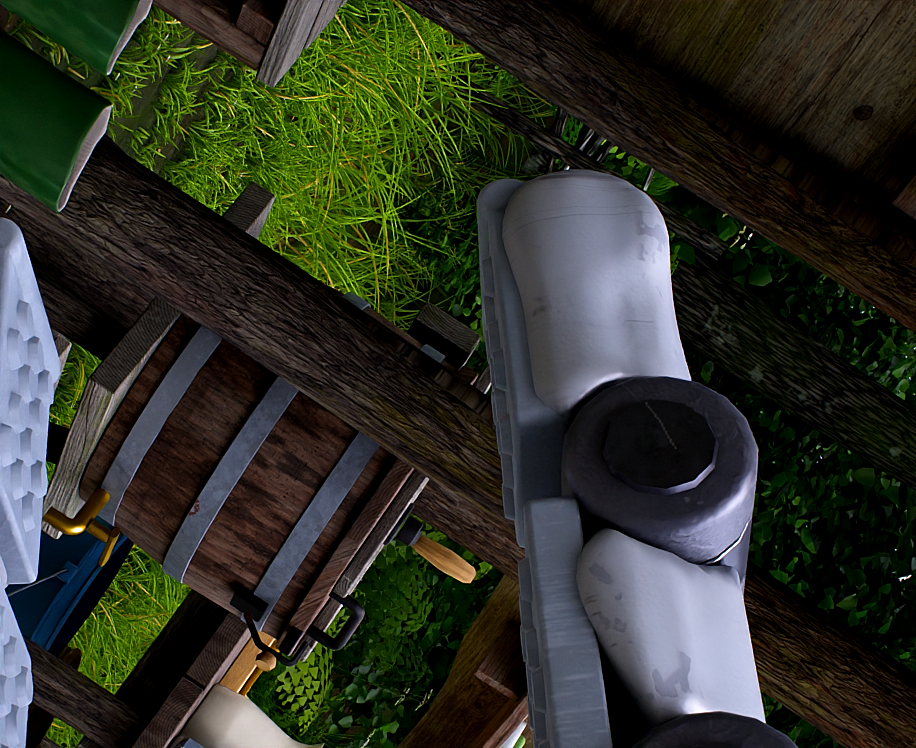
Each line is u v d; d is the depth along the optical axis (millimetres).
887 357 26017
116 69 3988
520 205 172
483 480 2604
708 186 2929
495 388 173
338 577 3033
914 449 14942
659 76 2927
